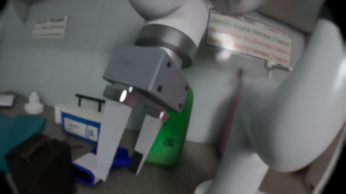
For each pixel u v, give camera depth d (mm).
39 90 707
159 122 228
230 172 200
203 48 612
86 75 668
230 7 190
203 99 642
